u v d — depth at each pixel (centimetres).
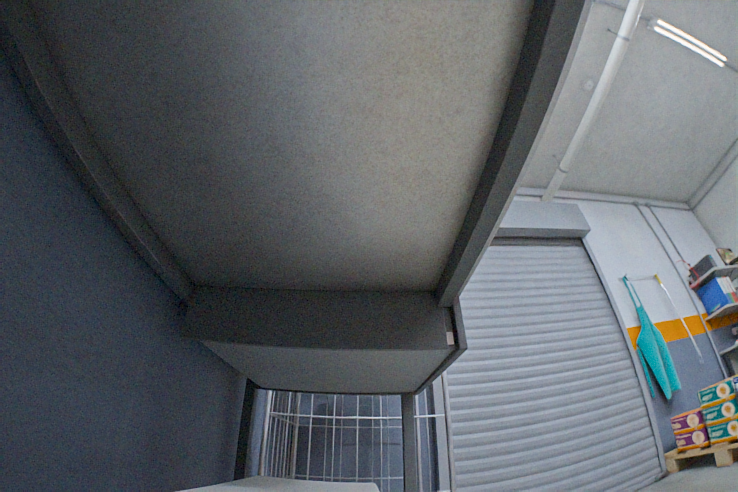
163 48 21.4
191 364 61.9
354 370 61.7
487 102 26.1
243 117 27.9
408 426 79.3
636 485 106.8
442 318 51.4
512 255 233.0
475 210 35.3
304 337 49.4
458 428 150.1
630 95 192.6
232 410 82.0
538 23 18.1
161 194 36.2
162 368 50.5
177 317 57.9
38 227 25.2
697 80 161.1
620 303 200.9
